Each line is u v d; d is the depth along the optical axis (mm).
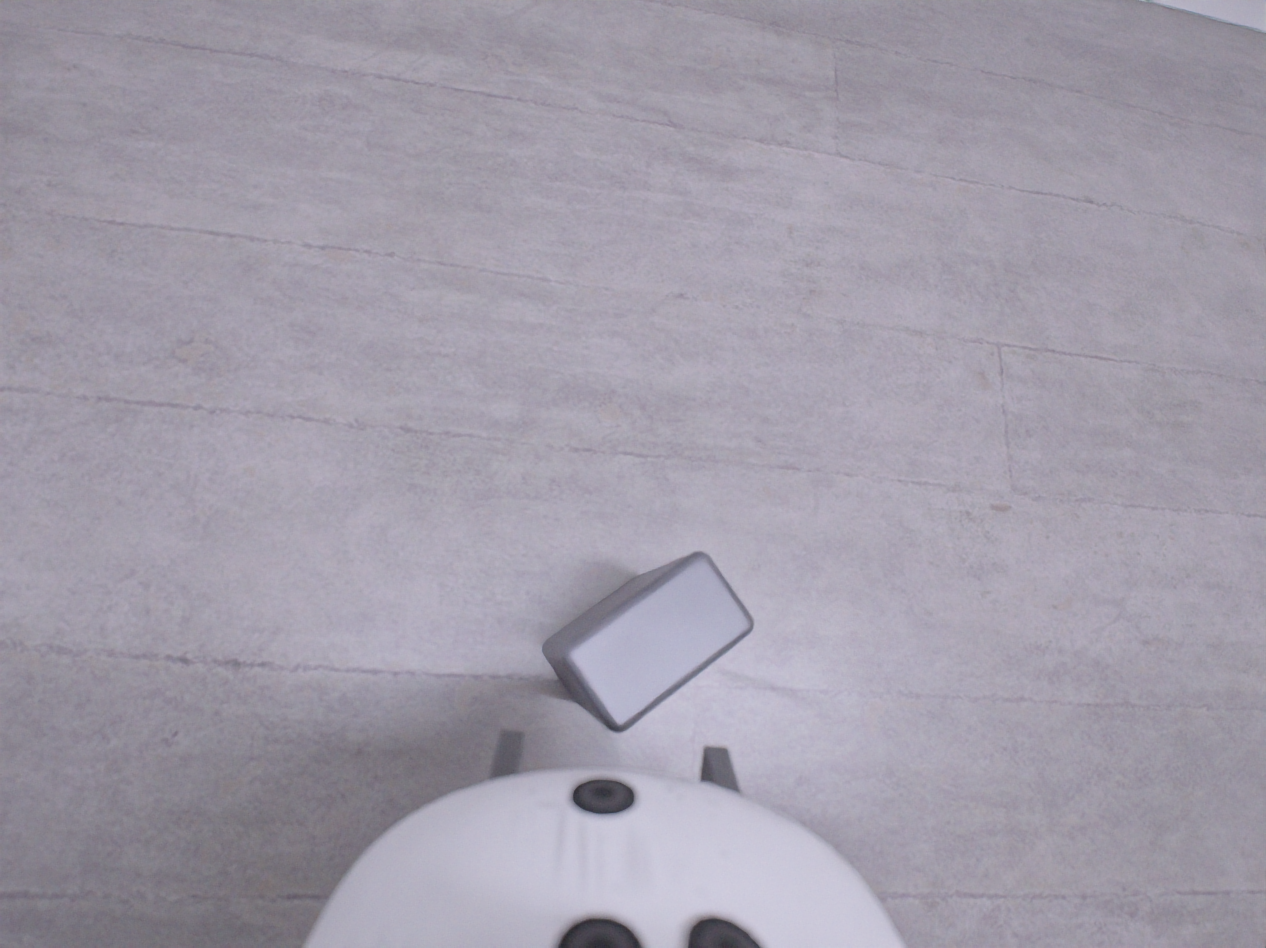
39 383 182
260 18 220
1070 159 265
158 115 206
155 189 200
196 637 173
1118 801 203
